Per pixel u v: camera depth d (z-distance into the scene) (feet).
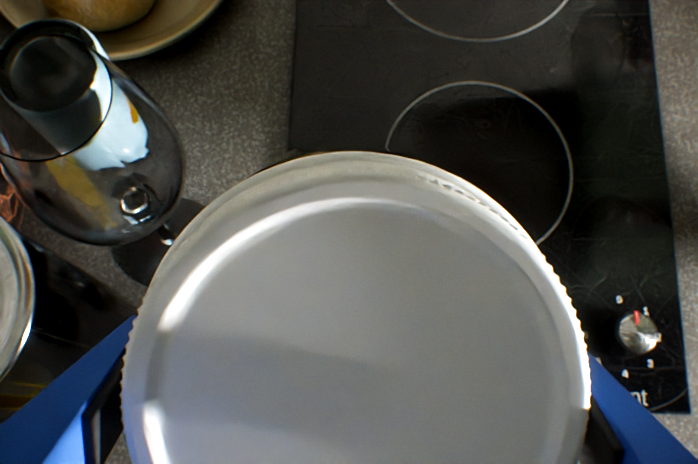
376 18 1.742
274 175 0.352
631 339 1.447
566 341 0.325
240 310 0.321
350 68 1.700
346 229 0.316
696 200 1.646
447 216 0.312
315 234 0.316
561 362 0.328
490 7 1.759
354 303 0.323
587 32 1.743
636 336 1.449
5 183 1.377
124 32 1.714
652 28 1.775
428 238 0.318
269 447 0.334
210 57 1.722
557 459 0.335
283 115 1.682
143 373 0.320
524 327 0.328
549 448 0.338
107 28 1.673
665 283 1.567
